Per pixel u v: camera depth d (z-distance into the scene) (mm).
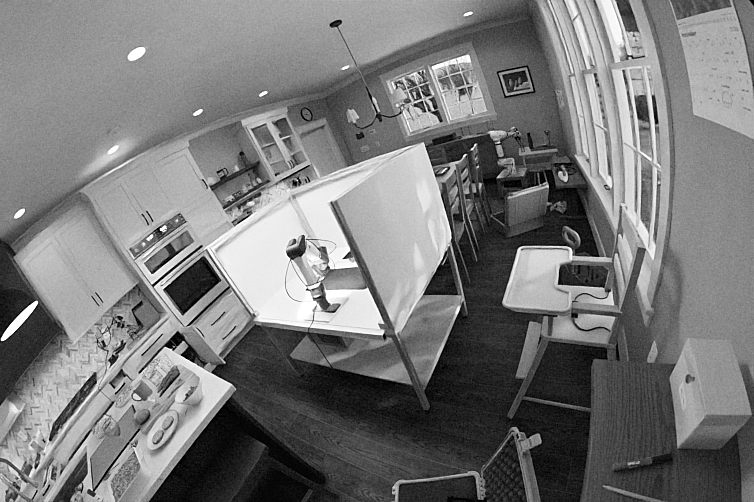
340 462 1591
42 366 1815
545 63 2680
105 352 2171
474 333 1954
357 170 1714
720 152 203
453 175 2053
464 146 4071
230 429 1330
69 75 608
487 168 4139
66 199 1875
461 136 4350
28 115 563
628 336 1128
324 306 1573
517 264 1139
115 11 462
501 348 1745
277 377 2517
